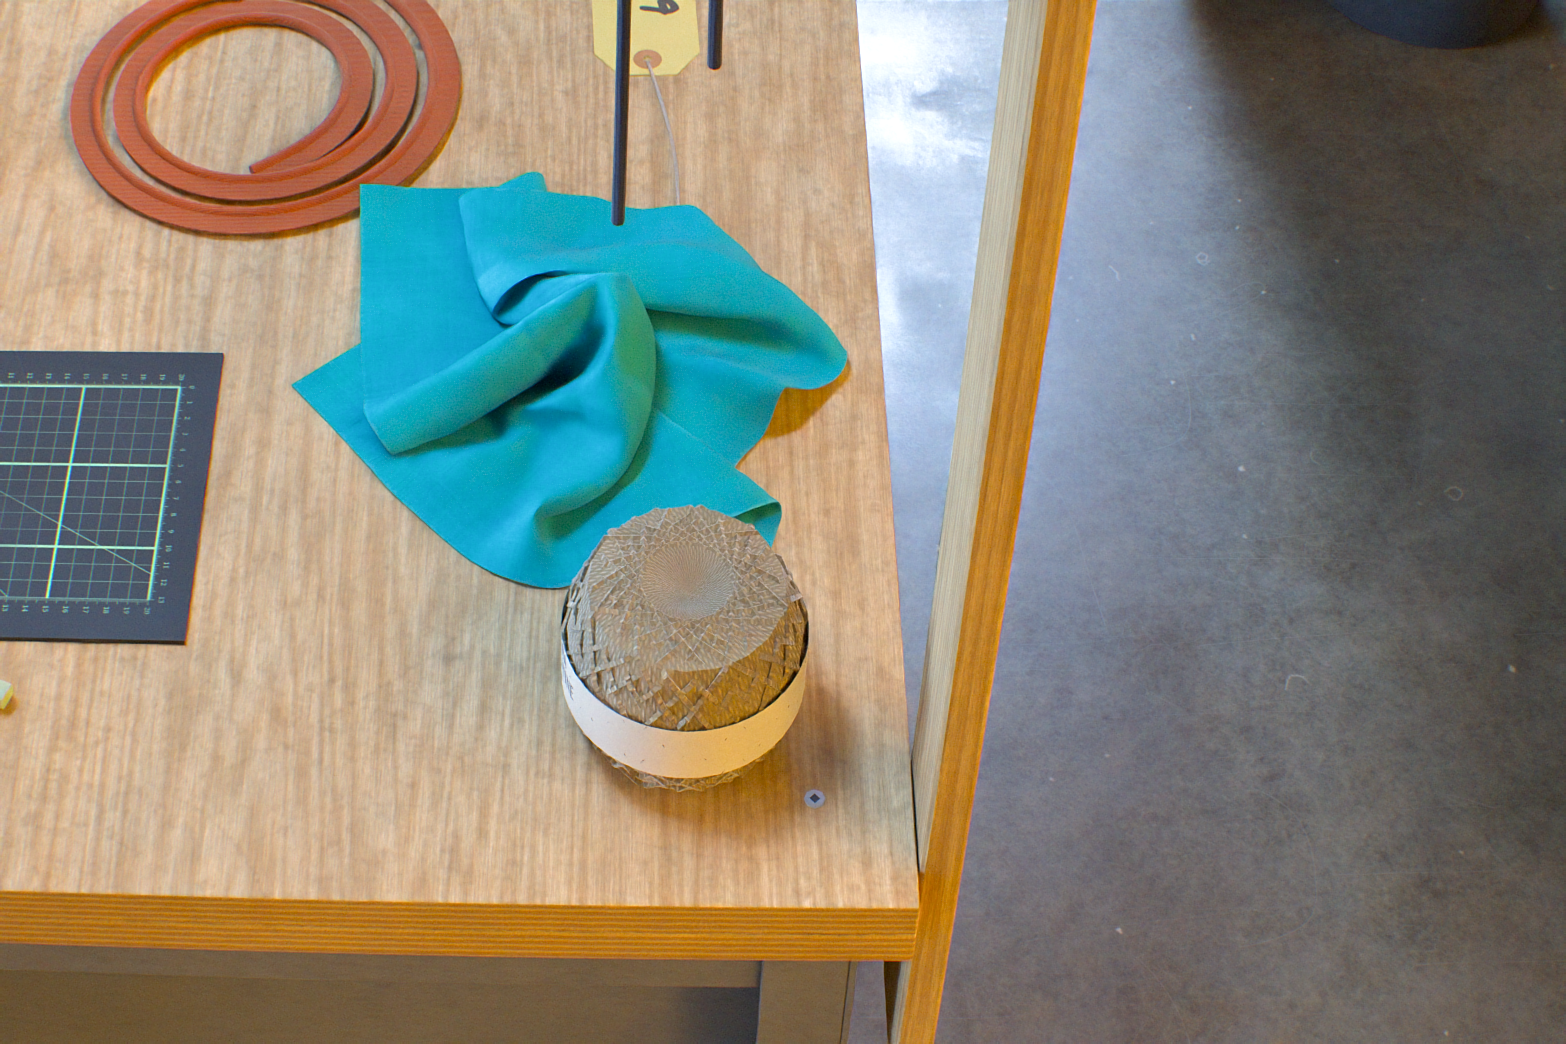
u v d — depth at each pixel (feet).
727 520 4.116
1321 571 8.499
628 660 3.949
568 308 4.478
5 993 4.586
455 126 5.029
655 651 3.951
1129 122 9.767
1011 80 3.229
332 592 4.331
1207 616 8.360
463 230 4.852
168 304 4.707
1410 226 9.521
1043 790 7.920
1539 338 9.212
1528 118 9.942
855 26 5.271
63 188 4.877
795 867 4.059
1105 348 9.049
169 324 4.677
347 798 4.088
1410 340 9.164
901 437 8.747
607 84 5.124
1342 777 8.005
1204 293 9.241
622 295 4.490
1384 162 9.726
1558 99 10.026
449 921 4.015
